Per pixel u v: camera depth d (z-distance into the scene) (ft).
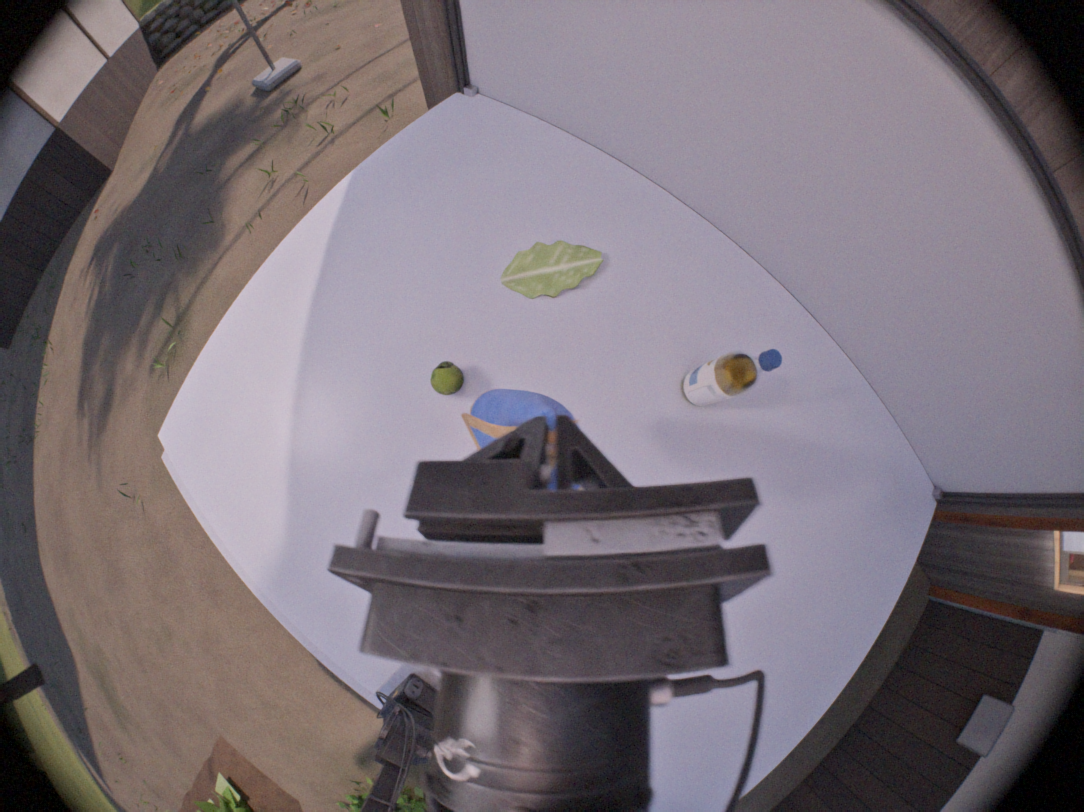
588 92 1.801
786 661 1.754
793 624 1.798
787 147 1.269
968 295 0.890
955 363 1.204
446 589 0.224
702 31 0.983
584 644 0.192
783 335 2.076
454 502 0.264
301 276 2.064
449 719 0.185
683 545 0.223
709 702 1.718
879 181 0.984
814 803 2.633
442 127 2.263
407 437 1.936
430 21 1.978
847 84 0.725
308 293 2.047
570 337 2.032
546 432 0.423
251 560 1.793
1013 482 0.993
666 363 2.024
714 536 0.223
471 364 1.999
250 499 1.852
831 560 1.864
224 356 1.978
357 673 1.716
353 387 1.968
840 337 2.016
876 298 1.517
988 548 2.131
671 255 2.127
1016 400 0.812
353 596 1.796
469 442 1.940
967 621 2.647
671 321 2.062
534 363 2.007
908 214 0.964
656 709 1.717
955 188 0.627
